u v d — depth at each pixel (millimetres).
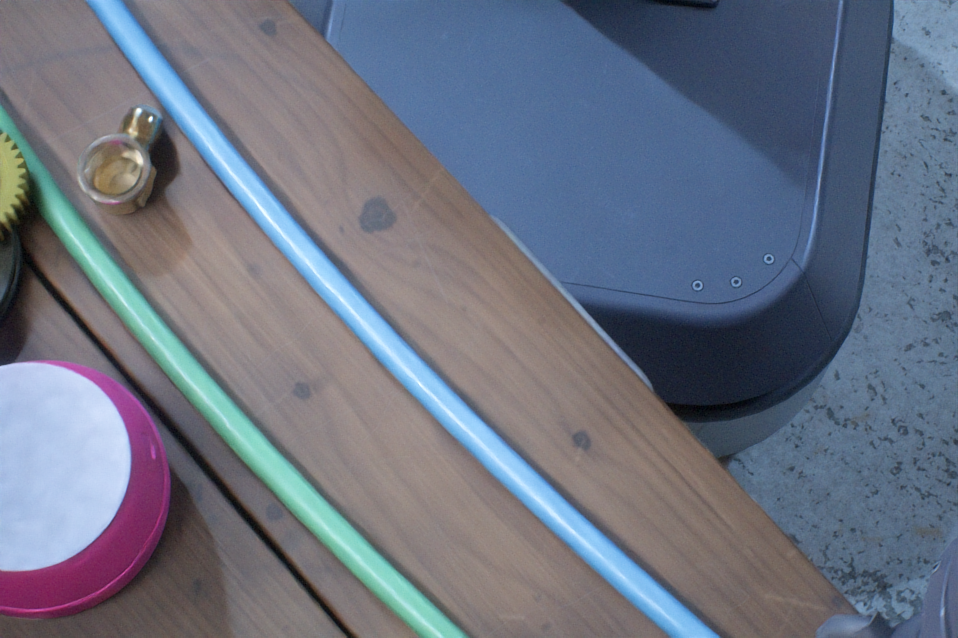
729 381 1521
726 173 1516
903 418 1735
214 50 844
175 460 793
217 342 808
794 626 777
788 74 1540
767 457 1724
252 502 789
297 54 844
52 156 830
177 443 796
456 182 828
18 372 747
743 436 1619
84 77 840
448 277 816
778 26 1551
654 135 1525
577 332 810
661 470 794
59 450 740
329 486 791
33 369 747
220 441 796
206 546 784
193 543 784
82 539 729
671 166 1517
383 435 797
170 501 789
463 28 1549
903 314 1762
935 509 1712
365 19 1550
